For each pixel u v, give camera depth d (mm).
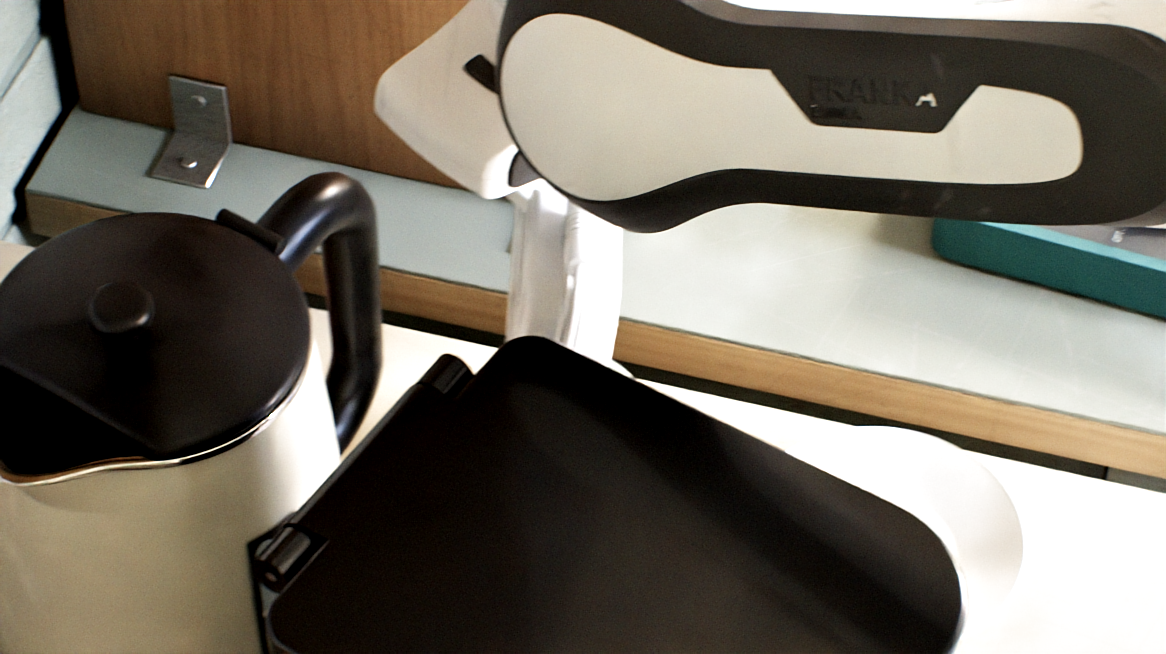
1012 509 1252
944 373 1370
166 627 1065
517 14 932
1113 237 1388
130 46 1440
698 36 891
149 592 1052
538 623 891
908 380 1369
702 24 891
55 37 1465
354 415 1217
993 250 1400
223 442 1018
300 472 1059
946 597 899
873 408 1389
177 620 1064
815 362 1378
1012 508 1253
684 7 895
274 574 910
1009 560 1236
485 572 904
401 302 1430
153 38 1432
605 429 944
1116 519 1272
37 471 1173
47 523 1035
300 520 918
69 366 1026
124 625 1064
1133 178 823
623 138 913
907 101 854
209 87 1442
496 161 1031
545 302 1059
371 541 912
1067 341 1384
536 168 949
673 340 1394
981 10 851
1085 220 840
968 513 1261
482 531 915
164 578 1048
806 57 870
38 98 1459
